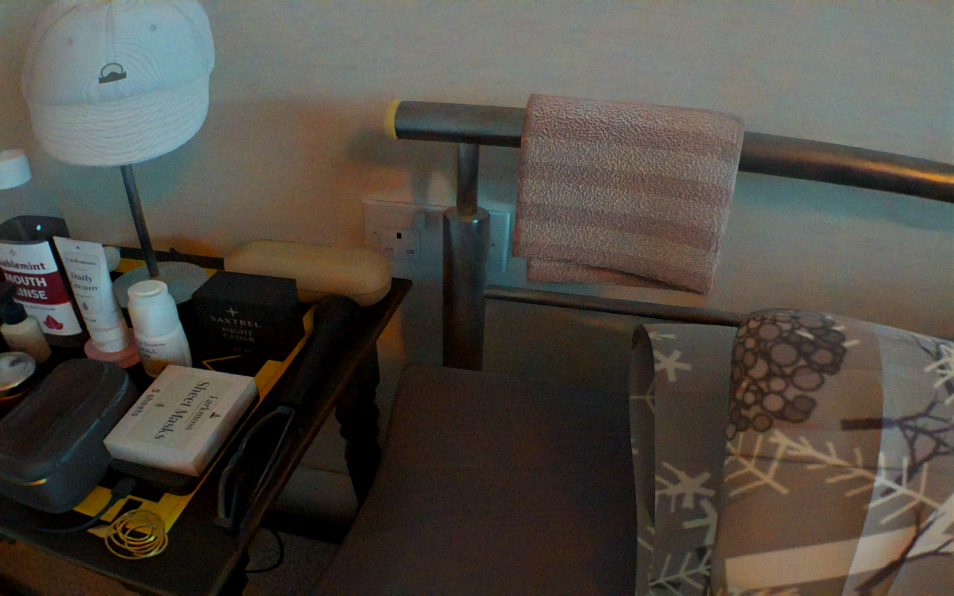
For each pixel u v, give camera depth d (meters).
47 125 0.499
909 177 0.494
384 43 0.643
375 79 0.669
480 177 0.718
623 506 0.470
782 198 0.663
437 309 0.841
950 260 0.659
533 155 0.542
